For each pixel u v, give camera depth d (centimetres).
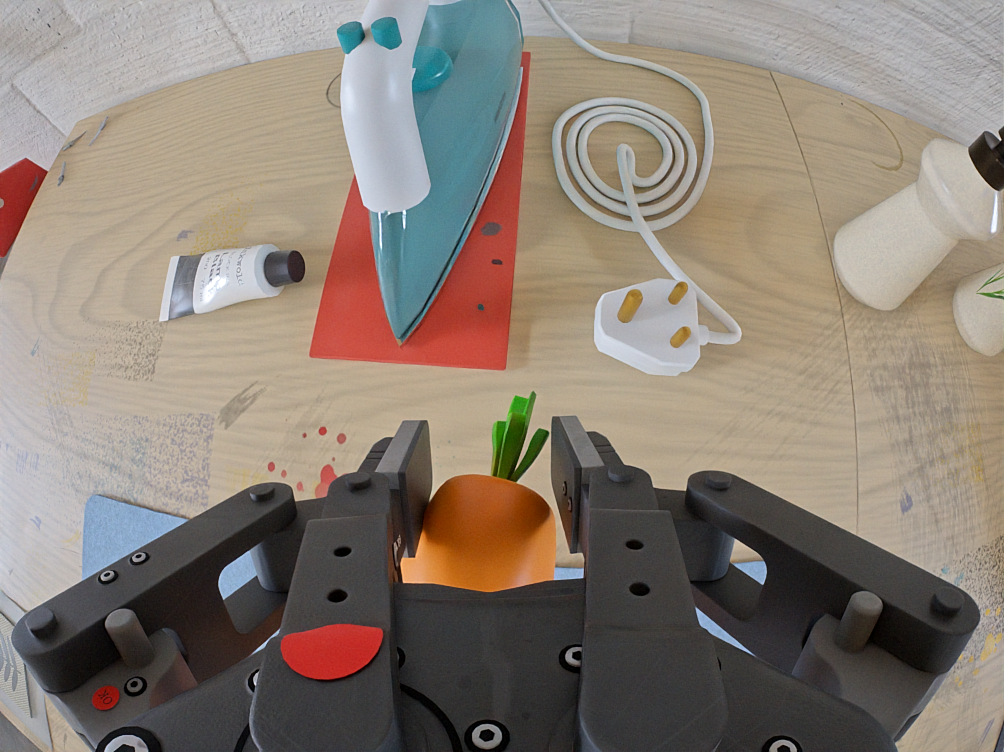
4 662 20.8
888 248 21.0
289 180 31.5
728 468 23.9
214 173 32.7
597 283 27.4
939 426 23.1
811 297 26.4
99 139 37.3
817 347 25.4
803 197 28.6
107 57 32.0
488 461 24.9
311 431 26.0
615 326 23.5
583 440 10.6
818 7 24.9
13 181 37.3
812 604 5.1
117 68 34.1
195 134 34.6
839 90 32.8
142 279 30.3
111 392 27.7
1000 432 22.2
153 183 33.4
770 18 27.9
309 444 25.8
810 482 23.2
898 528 21.7
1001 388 23.1
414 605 5.2
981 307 21.6
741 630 6.5
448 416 25.8
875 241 21.9
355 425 25.9
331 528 5.9
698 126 30.7
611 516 6.1
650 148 30.2
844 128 30.6
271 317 28.3
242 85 36.1
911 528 21.5
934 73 25.0
